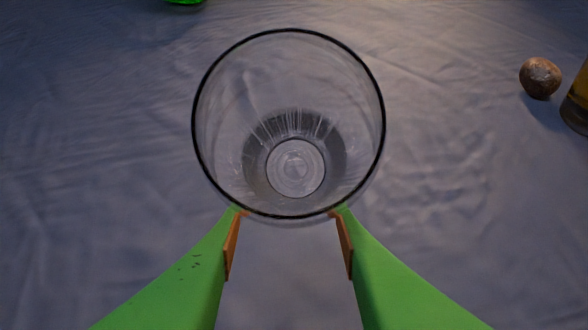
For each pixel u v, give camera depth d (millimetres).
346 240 125
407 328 79
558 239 324
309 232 341
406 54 500
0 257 334
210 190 374
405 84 462
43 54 543
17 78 509
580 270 304
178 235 344
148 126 434
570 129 407
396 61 491
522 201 351
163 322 82
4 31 600
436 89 454
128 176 389
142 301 89
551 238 325
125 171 393
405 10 571
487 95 445
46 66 522
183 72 494
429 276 311
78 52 539
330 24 551
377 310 88
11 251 338
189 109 448
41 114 457
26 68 523
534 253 317
